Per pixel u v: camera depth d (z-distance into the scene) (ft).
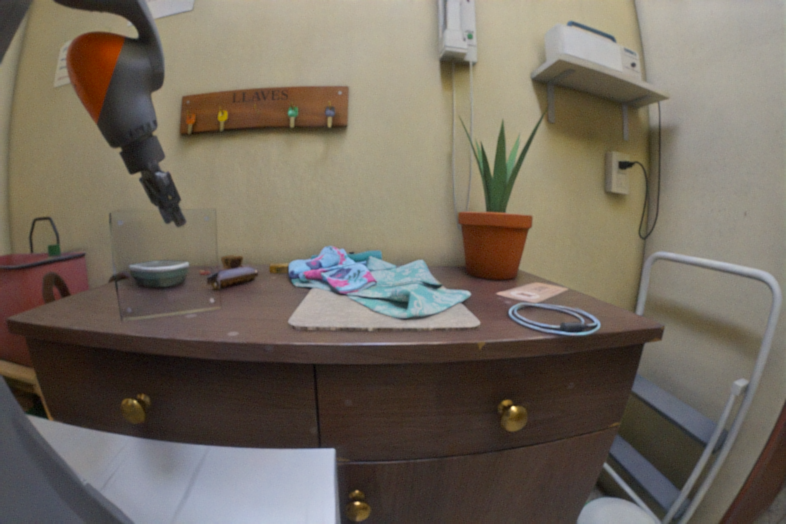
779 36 0.801
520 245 1.870
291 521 0.495
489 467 1.125
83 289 1.984
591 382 1.085
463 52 1.975
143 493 0.483
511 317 1.157
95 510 0.312
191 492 0.521
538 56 2.167
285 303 1.318
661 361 2.265
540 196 2.402
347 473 1.077
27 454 0.206
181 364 0.949
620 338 1.001
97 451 0.557
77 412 0.961
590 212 2.459
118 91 1.124
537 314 1.217
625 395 1.122
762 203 1.284
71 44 0.889
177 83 2.016
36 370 0.912
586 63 1.800
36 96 1.838
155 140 1.437
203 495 0.521
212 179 2.198
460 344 0.947
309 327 1.018
